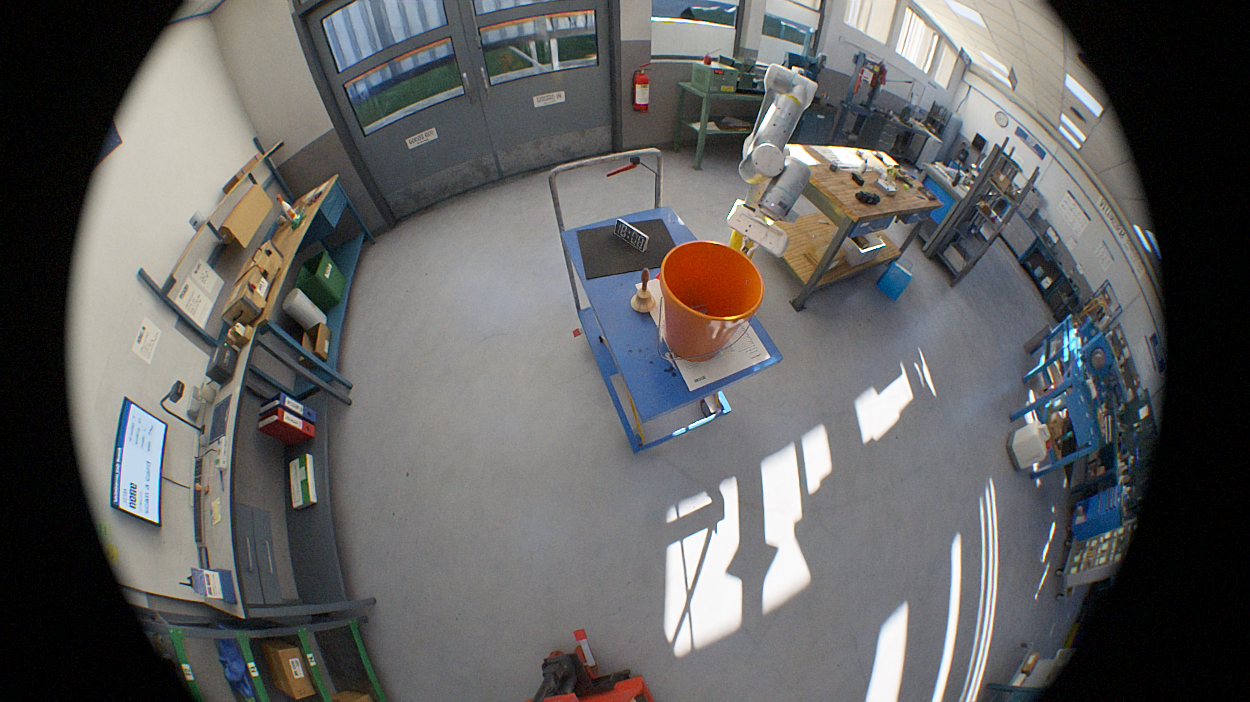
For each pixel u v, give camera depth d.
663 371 0.906
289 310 1.438
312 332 1.649
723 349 0.850
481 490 1.418
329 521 1.059
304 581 0.830
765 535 1.263
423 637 0.960
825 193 1.319
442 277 2.182
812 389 1.646
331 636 0.724
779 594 1.092
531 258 2.228
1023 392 1.390
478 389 1.708
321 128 1.426
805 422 1.548
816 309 1.944
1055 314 1.840
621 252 1.154
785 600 1.070
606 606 1.130
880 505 1.243
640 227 1.229
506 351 1.832
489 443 1.547
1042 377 1.410
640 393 0.874
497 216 2.537
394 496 1.367
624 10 1.669
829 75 2.519
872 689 0.604
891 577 1.000
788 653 0.902
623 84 2.331
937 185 1.870
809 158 1.480
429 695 0.751
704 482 1.426
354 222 2.313
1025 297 2.128
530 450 1.531
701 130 2.486
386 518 1.296
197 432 0.535
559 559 1.252
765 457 1.469
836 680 0.729
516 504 1.387
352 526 1.240
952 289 2.093
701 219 2.425
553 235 2.353
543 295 2.041
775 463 1.448
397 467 1.455
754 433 1.539
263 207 1.140
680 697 0.839
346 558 1.127
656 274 1.097
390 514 1.311
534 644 1.013
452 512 1.350
